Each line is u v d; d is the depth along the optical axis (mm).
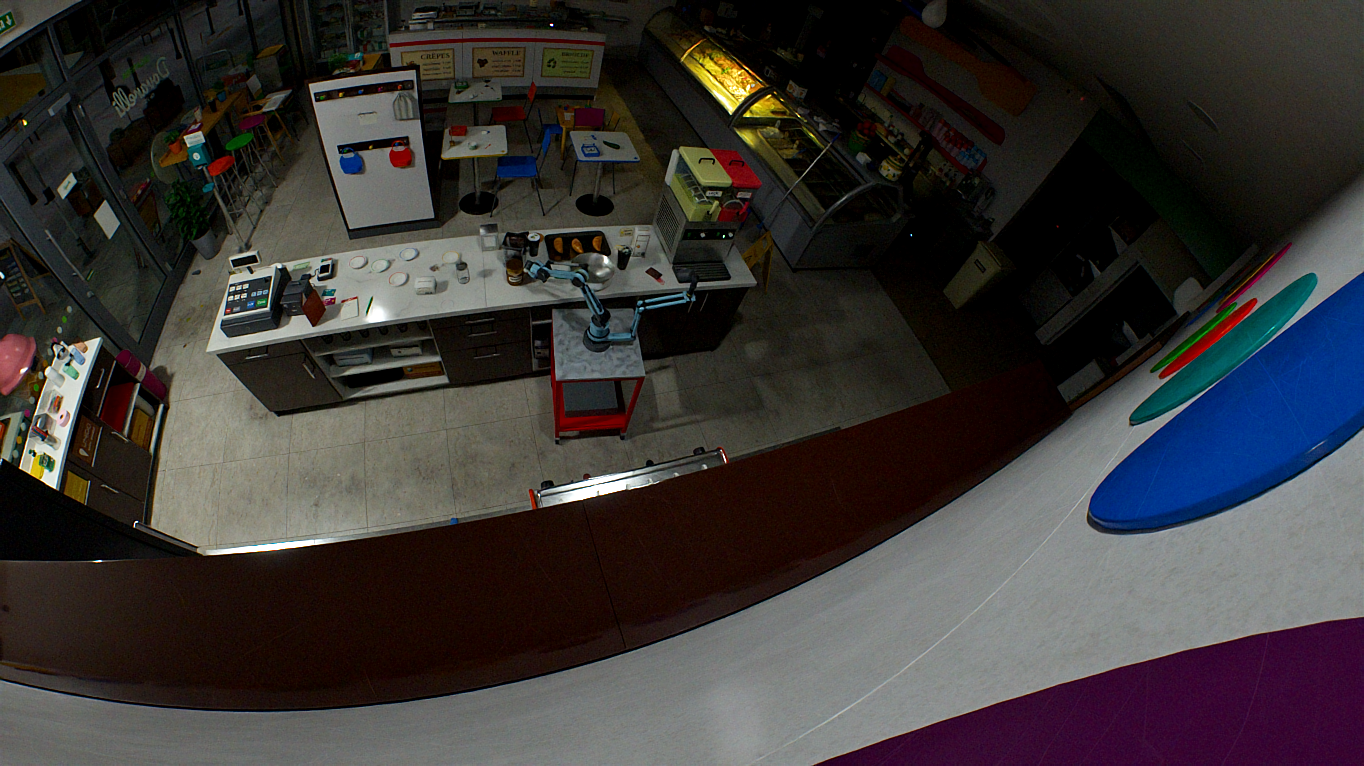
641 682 302
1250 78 332
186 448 1918
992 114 4501
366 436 2477
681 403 3282
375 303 2042
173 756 96
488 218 3912
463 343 2459
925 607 204
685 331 3201
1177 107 984
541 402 2989
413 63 4397
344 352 2252
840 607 325
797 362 3832
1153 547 91
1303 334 87
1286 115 284
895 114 6019
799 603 452
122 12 5714
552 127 4646
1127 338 7527
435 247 2367
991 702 79
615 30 6883
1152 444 183
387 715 319
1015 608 130
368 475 2345
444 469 2529
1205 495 81
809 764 93
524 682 461
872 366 4075
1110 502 153
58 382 986
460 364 2614
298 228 3251
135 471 1497
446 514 2376
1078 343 6137
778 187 4462
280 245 3086
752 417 3372
